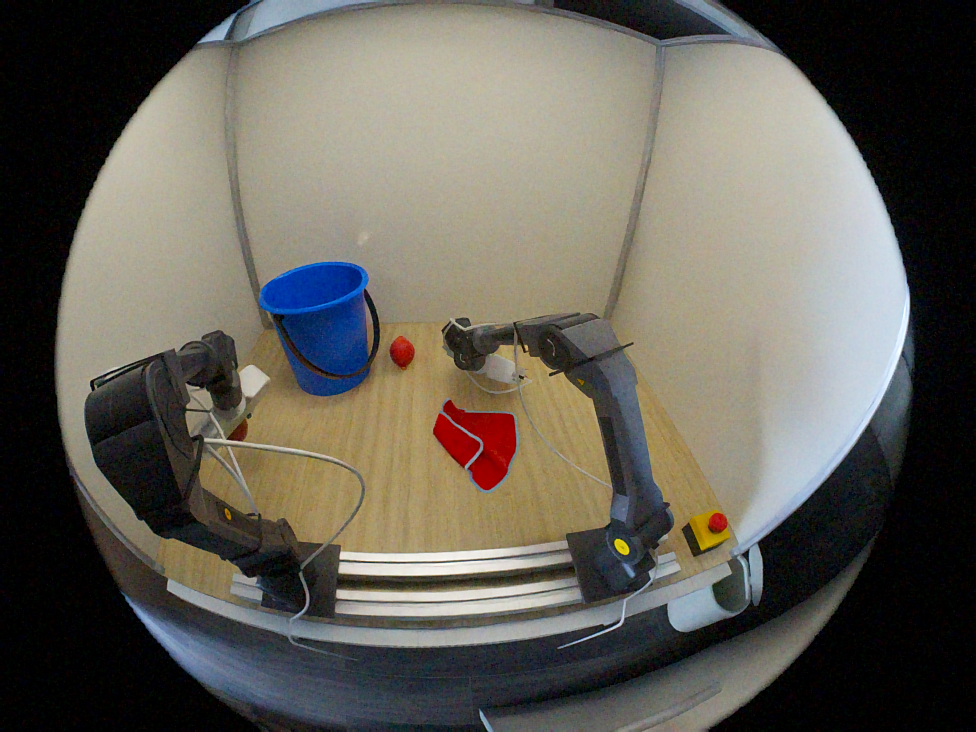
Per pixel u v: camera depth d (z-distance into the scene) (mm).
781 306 456
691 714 172
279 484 587
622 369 376
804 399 406
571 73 661
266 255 877
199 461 180
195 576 382
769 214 448
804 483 382
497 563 479
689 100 575
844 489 1315
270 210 795
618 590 427
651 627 955
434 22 544
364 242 908
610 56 623
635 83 672
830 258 326
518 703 747
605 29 565
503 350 1006
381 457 673
